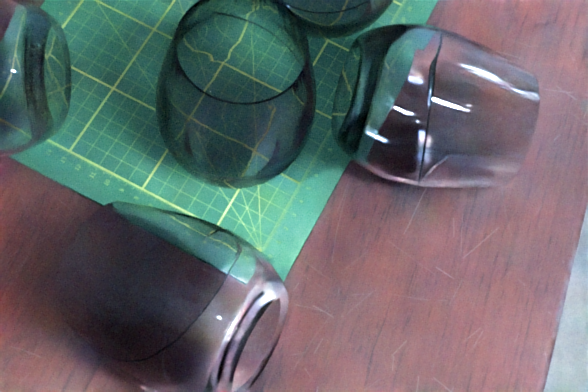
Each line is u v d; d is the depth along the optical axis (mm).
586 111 669
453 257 618
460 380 587
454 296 607
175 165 623
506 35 688
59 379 565
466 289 610
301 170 629
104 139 625
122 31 658
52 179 613
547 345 600
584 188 646
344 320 595
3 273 587
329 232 617
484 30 688
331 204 625
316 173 629
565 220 635
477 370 590
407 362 588
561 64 683
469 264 617
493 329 601
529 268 619
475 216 630
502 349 597
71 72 642
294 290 599
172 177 619
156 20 664
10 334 573
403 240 619
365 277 607
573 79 679
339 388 578
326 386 578
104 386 566
